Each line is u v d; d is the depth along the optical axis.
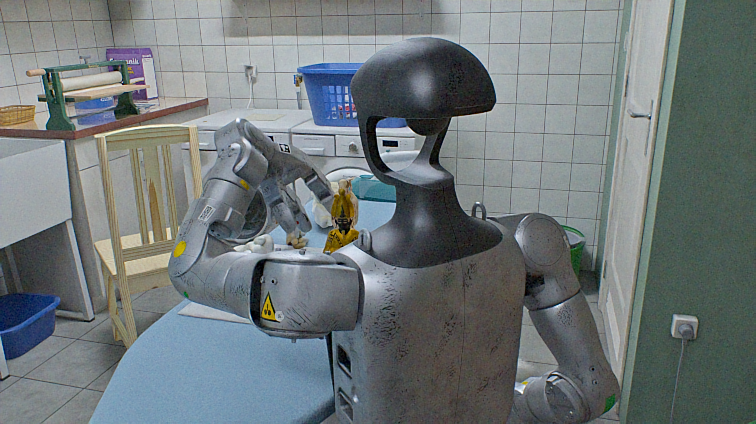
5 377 2.320
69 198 2.553
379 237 0.573
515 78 2.978
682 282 1.715
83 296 2.701
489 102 0.522
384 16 3.056
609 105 2.901
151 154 2.021
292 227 0.795
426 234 0.554
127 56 3.385
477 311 0.577
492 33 2.939
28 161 2.318
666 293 1.738
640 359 1.825
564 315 0.652
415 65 0.503
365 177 1.589
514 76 2.976
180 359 0.843
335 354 0.618
